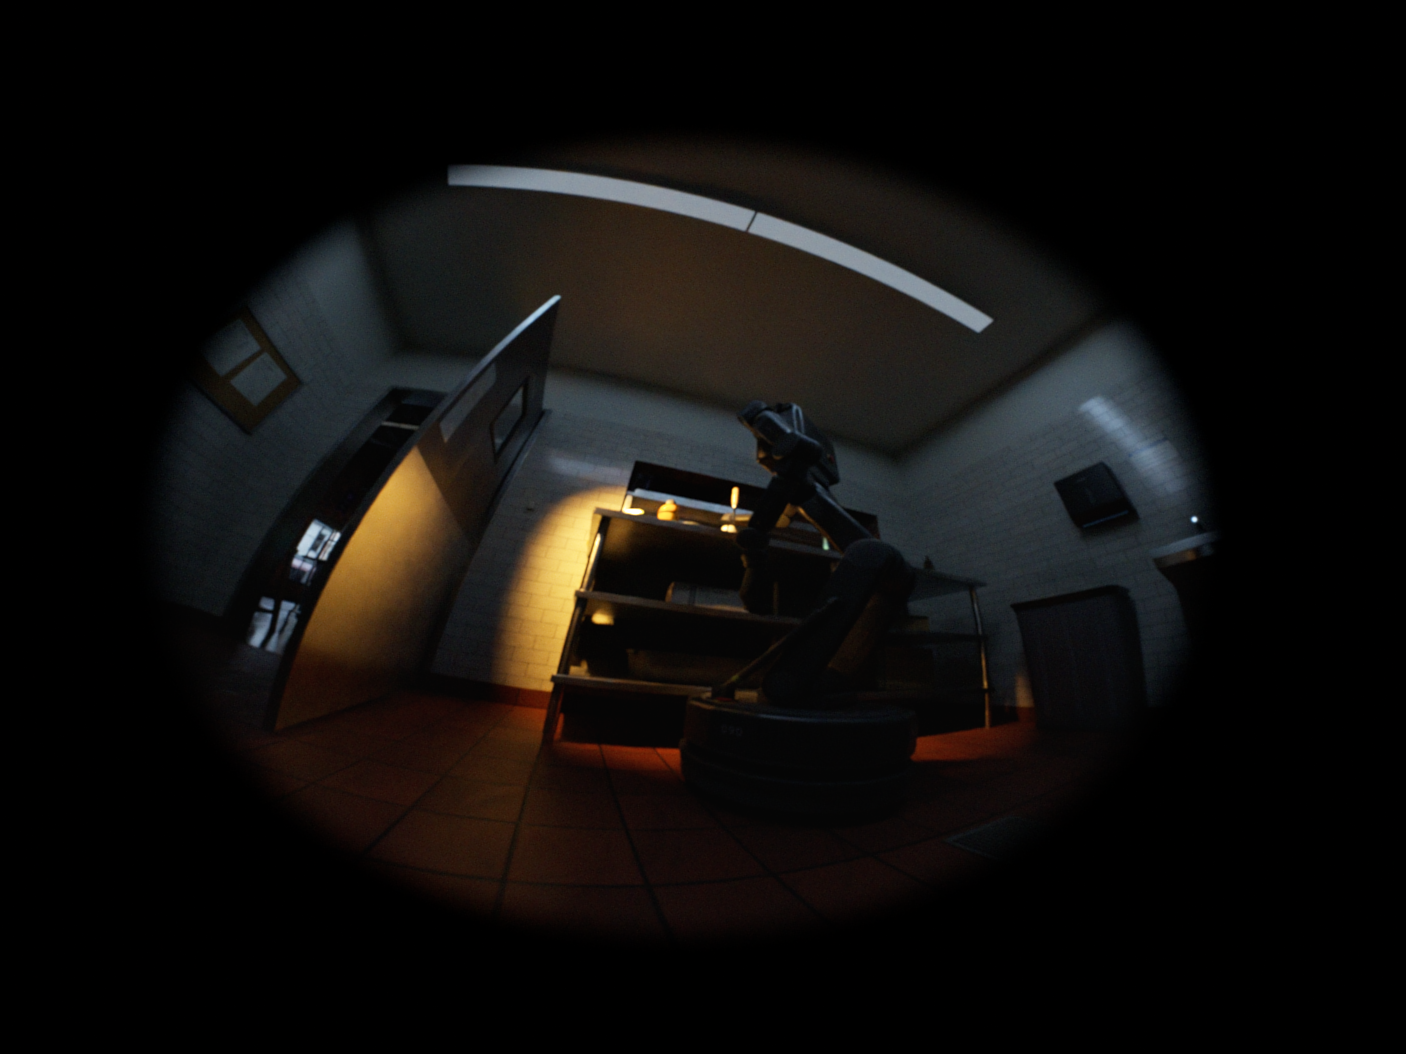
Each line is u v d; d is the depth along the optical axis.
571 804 0.468
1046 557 1.480
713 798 0.559
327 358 1.432
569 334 1.998
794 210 1.089
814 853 0.339
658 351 2.107
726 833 0.409
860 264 1.279
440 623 1.350
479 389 0.954
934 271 1.252
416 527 0.907
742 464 2.271
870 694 1.130
